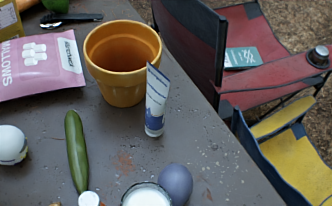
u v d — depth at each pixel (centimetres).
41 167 66.7
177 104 77.0
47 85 72.3
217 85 126.3
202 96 78.6
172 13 124.6
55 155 68.4
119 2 96.0
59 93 77.1
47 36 78.5
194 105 77.1
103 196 64.2
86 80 79.6
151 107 65.7
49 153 68.6
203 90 139.8
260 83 132.2
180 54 135.3
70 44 80.4
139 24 72.0
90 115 74.3
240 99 155.4
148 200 54.0
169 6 124.5
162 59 84.4
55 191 64.1
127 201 53.6
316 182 150.5
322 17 256.1
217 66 117.3
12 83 70.5
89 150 69.5
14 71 71.1
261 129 142.2
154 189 54.9
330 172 151.3
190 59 130.8
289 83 134.0
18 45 75.7
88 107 75.4
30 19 90.7
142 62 76.5
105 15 92.6
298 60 140.6
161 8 131.8
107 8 94.3
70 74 74.2
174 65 83.5
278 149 156.7
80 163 64.3
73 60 77.6
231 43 182.0
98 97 77.0
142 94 74.1
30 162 67.2
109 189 65.1
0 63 72.7
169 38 137.0
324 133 195.0
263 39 183.5
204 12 109.1
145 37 73.2
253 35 184.7
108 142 70.8
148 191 54.8
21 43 76.2
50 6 85.9
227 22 101.5
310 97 152.3
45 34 79.3
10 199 62.5
